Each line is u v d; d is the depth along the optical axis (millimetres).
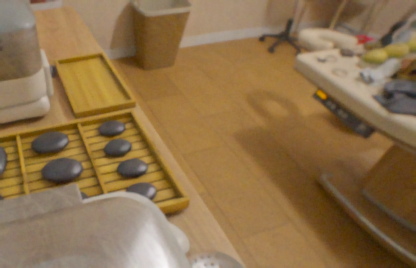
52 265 282
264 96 2360
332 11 3147
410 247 1339
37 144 639
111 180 592
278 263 1419
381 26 2844
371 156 1731
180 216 547
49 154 648
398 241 1363
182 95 2403
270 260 1433
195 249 501
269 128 2096
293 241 1495
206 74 2607
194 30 2892
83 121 700
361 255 1420
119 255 289
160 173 600
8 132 726
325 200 1656
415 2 2676
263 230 1549
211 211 1642
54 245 299
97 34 2674
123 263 283
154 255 294
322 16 3155
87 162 628
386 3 2691
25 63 647
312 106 2259
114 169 612
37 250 296
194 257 477
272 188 1734
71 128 704
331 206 1626
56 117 760
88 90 829
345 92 1322
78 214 330
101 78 869
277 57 2790
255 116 2192
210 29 2928
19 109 713
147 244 302
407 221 1393
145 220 325
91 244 297
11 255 293
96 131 696
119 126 678
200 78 2566
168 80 2562
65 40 1061
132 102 763
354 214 1516
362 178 1617
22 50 627
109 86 839
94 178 597
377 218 1439
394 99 1188
